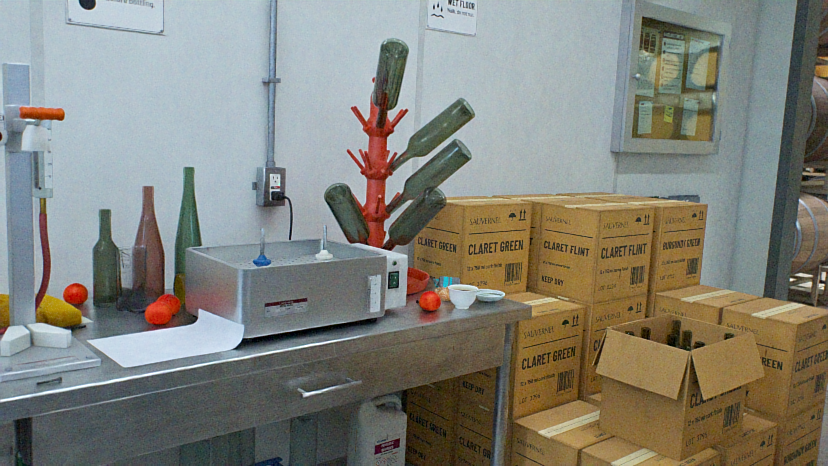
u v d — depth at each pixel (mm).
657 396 2063
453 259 2418
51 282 1880
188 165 2073
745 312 2455
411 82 2553
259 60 2171
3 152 1770
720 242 4152
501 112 2863
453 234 2412
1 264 1800
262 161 2222
